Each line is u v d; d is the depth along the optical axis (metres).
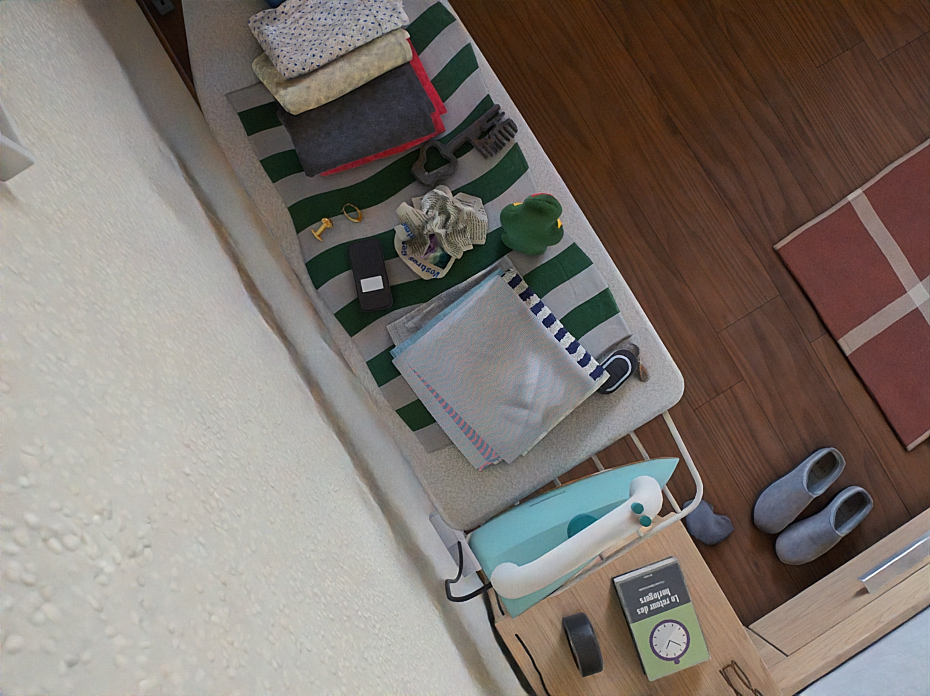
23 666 0.185
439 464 0.887
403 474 1.417
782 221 1.784
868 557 1.660
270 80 0.868
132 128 0.765
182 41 1.800
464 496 0.885
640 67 1.798
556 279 0.894
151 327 0.452
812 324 1.775
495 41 1.800
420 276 0.894
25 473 0.236
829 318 1.766
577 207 0.900
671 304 1.777
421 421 0.887
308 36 0.869
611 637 1.234
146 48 1.358
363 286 0.879
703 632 1.235
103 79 0.762
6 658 0.181
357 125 0.866
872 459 1.764
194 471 0.384
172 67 1.673
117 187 0.565
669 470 0.857
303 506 0.559
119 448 0.314
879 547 1.672
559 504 0.847
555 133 1.792
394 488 1.158
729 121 1.793
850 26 1.803
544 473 0.886
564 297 0.893
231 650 0.305
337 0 0.878
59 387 0.293
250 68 0.904
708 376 1.771
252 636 0.334
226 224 1.047
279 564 0.428
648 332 0.893
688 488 1.761
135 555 0.275
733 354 1.773
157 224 0.627
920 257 1.776
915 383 1.764
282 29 0.882
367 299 0.878
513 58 1.799
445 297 0.883
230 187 1.394
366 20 0.858
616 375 0.878
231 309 0.730
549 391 0.862
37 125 0.456
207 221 0.898
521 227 0.778
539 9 1.803
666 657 1.199
